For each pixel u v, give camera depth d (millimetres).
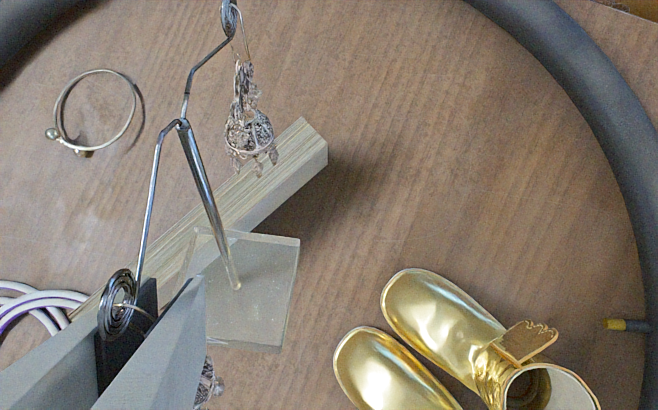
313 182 392
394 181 391
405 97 395
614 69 362
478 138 391
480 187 388
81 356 103
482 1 375
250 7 404
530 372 372
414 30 398
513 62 394
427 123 393
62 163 400
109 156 399
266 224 391
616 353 377
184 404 110
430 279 367
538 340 285
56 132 377
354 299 385
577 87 366
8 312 393
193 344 121
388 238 388
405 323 358
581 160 387
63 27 407
